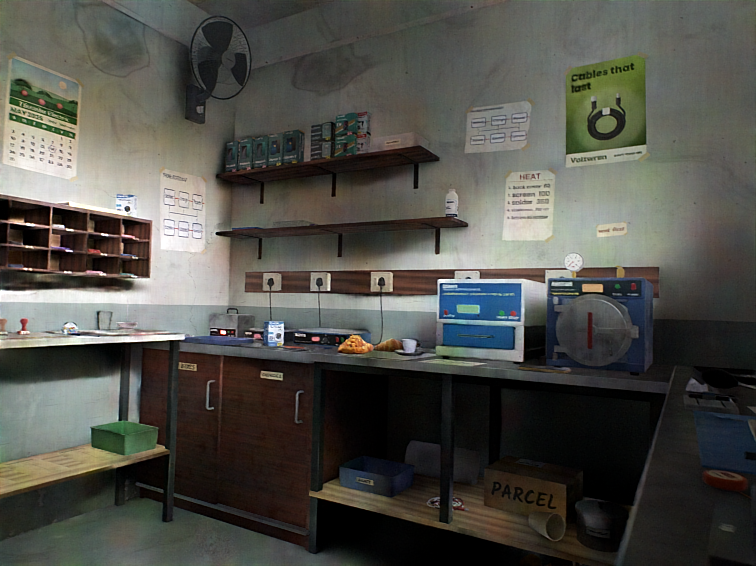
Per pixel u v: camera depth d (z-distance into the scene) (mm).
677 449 767
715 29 2002
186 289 2928
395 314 2624
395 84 2684
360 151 2555
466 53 2500
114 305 2562
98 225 2448
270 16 3066
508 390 2329
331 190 2852
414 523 2424
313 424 2130
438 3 2585
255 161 2891
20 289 2203
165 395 2556
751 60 1941
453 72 2529
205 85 2819
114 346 2563
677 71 2059
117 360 2577
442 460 1850
